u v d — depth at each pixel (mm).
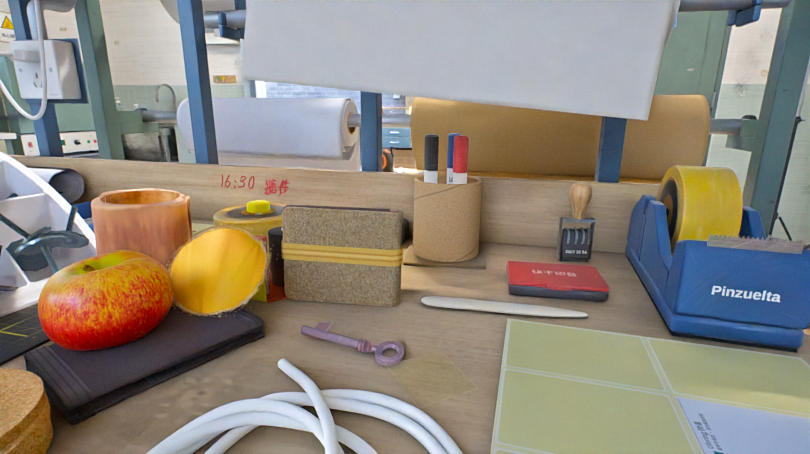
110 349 297
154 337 313
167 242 378
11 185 474
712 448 228
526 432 238
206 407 264
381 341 340
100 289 279
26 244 404
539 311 383
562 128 694
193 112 664
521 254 547
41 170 686
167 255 380
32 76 673
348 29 419
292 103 822
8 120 2812
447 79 408
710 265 329
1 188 467
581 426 243
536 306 393
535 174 752
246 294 355
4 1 3145
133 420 252
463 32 400
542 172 740
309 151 826
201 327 328
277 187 647
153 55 3773
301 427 241
